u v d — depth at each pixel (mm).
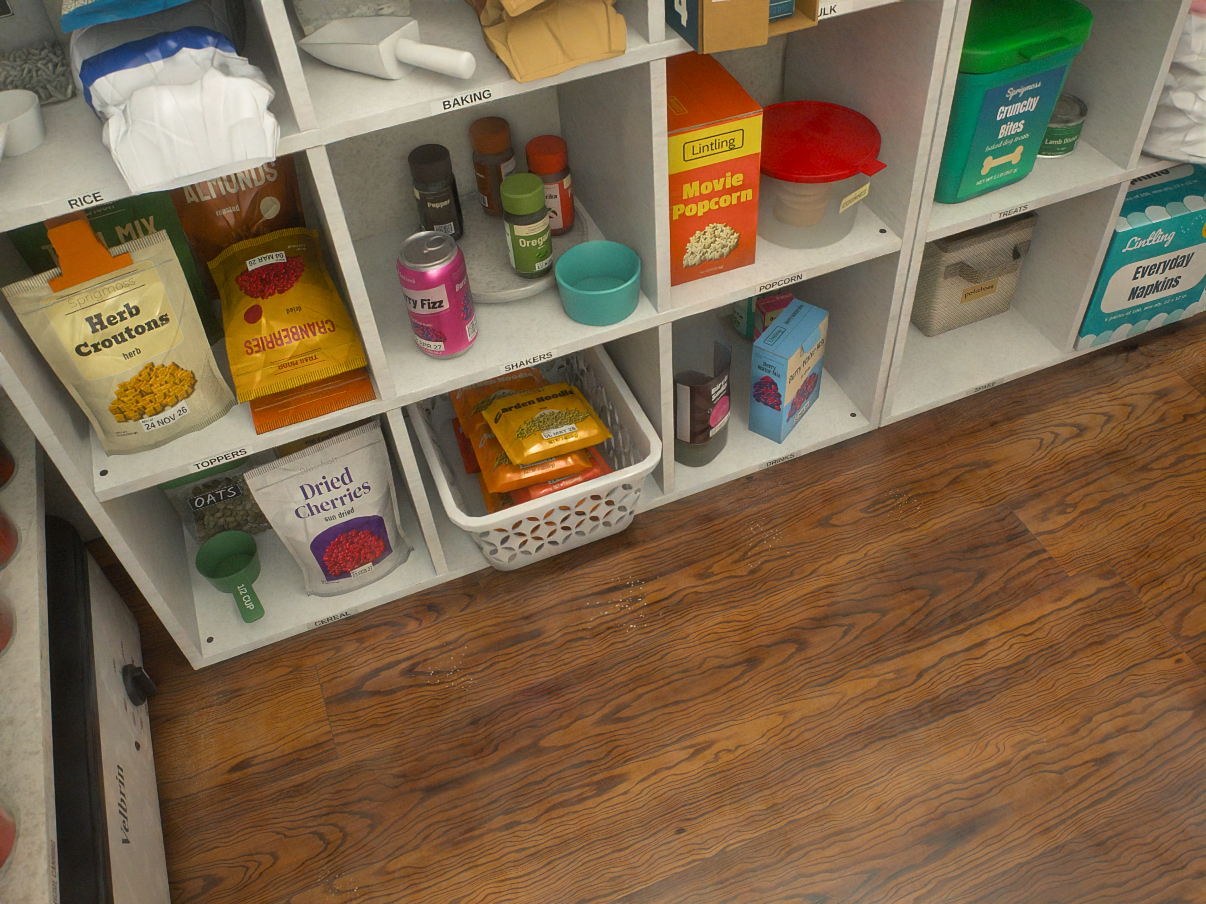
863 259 1142
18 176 785
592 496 1265
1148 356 1440
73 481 939
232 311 1004
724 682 1135
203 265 1110
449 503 1129
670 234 1060
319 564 1169
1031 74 1076
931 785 1040
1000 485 1299
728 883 987
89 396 924
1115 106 1194
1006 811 1016
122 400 932
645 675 1147
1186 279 1399
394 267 1165
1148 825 996
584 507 1180
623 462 1275
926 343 1462
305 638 1206
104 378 912
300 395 1019
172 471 976
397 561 1241
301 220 1124
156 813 1025
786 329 1272
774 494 1311
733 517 1290
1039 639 1146
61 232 816
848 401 1393
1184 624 1146
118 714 1014
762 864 997
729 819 1030
